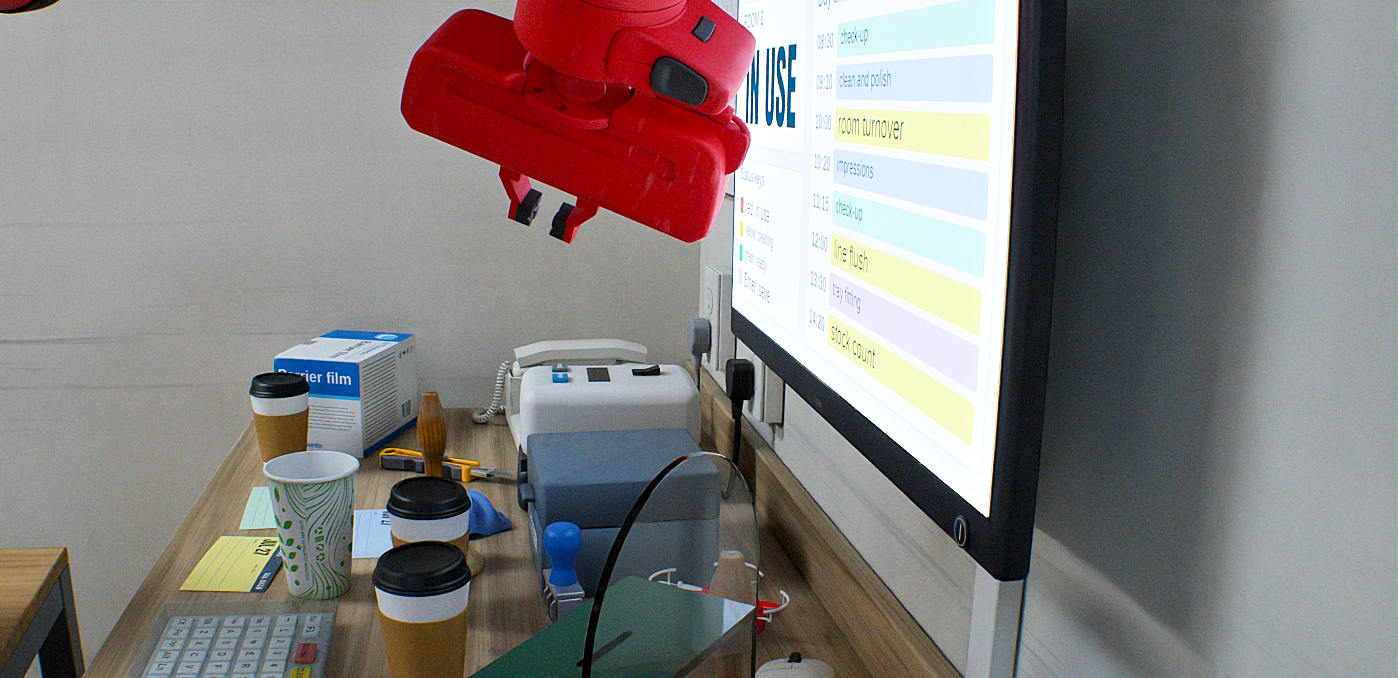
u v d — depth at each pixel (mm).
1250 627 422
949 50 479
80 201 1397
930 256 507
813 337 691
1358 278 364
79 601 1489
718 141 645
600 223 1527
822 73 662
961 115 469
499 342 1532
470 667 823
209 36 1392
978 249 456
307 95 1429
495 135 673
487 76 633
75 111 1376
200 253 1439
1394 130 343
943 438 495
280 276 1464
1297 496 396
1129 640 512
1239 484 432
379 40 1433
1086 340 556
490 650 851
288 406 1206
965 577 703
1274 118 406
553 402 1129
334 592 930
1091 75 542
